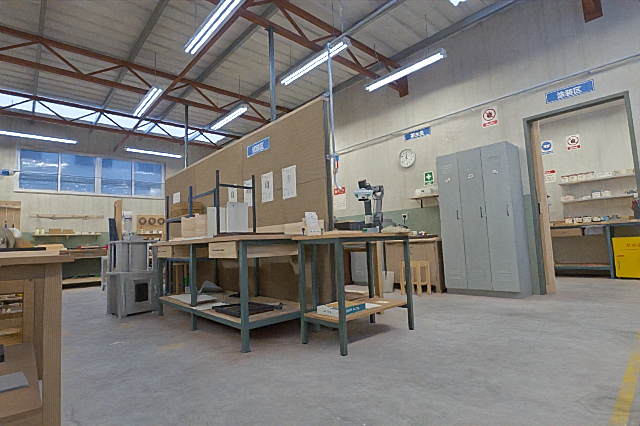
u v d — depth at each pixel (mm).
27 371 1402
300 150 3080
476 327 2611
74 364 2124
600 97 3479
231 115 5636
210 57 4992
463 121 4590
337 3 3973
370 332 2620
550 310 3043
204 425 1337
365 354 2114
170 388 1710
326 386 1664
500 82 4240
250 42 4670
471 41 4532
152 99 4876
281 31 3655
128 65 4809
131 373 1939
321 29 4455
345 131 6265
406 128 5172
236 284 3896
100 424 1366
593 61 3529
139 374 1919
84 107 6148
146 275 3805
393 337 2456
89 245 7418
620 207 5125
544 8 3884
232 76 5638
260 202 3561
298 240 2471
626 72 3324
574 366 1743
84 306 4441
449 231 4237
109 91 5869
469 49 4551
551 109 3814
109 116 6977
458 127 4641
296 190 3106
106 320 3478
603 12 3469
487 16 4158
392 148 5462
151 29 4126
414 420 1309
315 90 6252
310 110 2990
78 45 4540
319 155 2882
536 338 2253
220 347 2392
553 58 3809
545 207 3947
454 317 2975
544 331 2403
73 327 3197
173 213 4588
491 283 3838
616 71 3383
